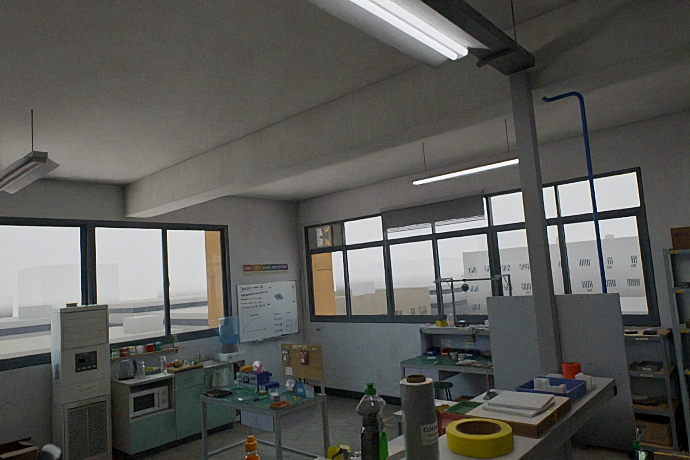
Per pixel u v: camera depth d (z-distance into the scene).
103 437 5.253
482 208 5.915
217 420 6.040
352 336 7.347
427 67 3.094
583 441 2.423
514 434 1.564
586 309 2.427
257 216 7.603
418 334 6.556
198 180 4.894
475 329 5.678
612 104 4.241
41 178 5.388
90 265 5.668
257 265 7.490
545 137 5.198
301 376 4.735
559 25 2.550
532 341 2.604
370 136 3.398
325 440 4.492
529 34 2.656
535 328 2.595
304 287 8.063
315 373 4.606
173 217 6.528
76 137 4.089
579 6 2.485
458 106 2.939
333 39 2.724
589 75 2.482
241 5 2.327
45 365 5.206
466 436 1.429
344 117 3.568
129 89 3.198
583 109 2.510
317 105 3.744
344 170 6.103
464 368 5.243
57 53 2.658
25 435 4.999
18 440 4.665
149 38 2.570
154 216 6.327
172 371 5.715
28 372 5.083
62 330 5.074
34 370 5.126
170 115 3.731
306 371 4.689
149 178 5.604
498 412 1.673
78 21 2.363
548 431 1.578
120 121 3.783
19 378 5.018
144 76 3.020
